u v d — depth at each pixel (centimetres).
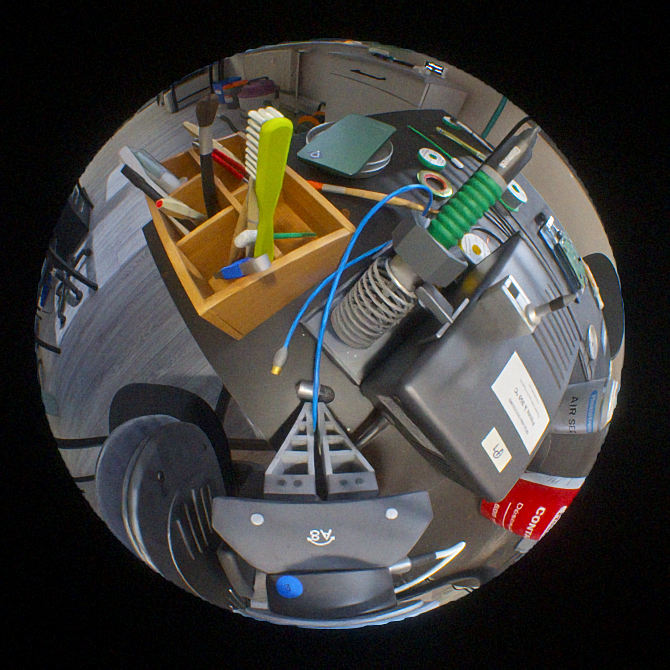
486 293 11.9
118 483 8.5
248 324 19.6
